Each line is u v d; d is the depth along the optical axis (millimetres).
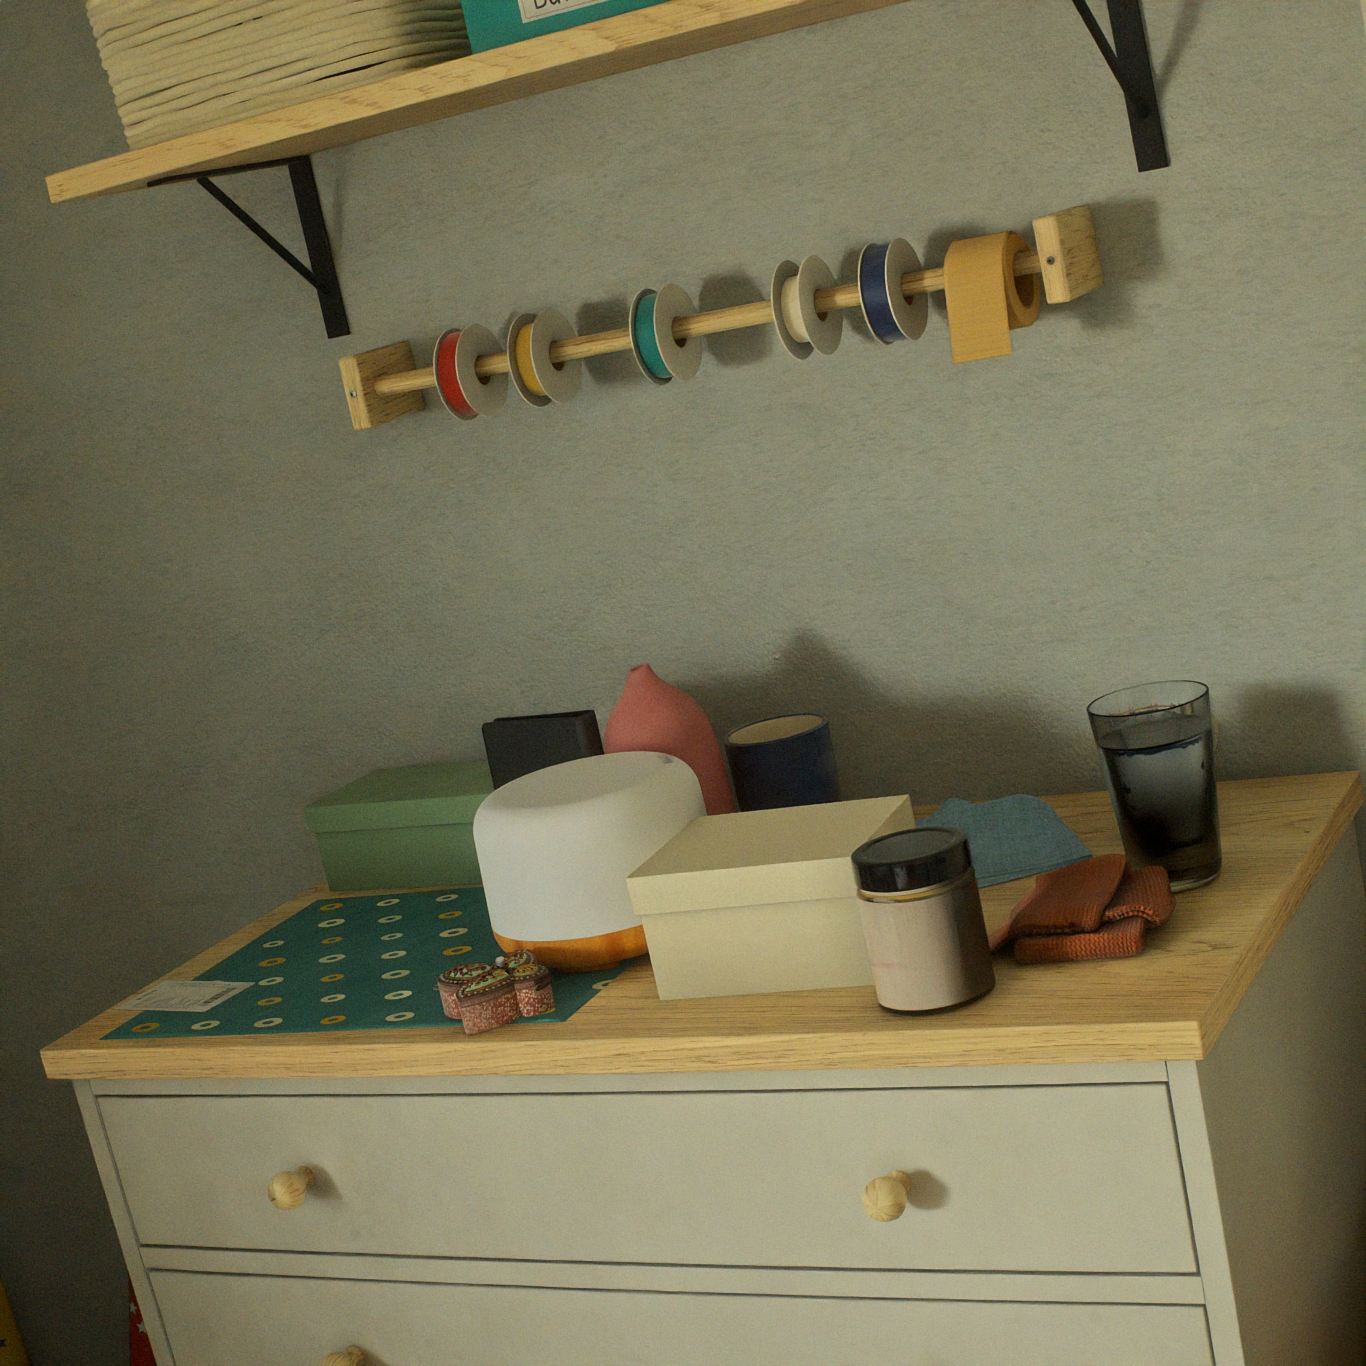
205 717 2199
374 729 2114
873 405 1812
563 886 1604
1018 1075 1386
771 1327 1519
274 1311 1720
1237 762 1760
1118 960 1432
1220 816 1667
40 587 2249
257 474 2094
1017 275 1668
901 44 1722
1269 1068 1463
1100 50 1590
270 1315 1723
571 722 1790
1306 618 1706
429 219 1943
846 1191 1463
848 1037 1415
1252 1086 1427
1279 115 1615
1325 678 1711
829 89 1757
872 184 1763
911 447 1808
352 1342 1693
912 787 1888
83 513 2198
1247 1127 1411
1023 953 1456
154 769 2246
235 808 2213
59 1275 2515
